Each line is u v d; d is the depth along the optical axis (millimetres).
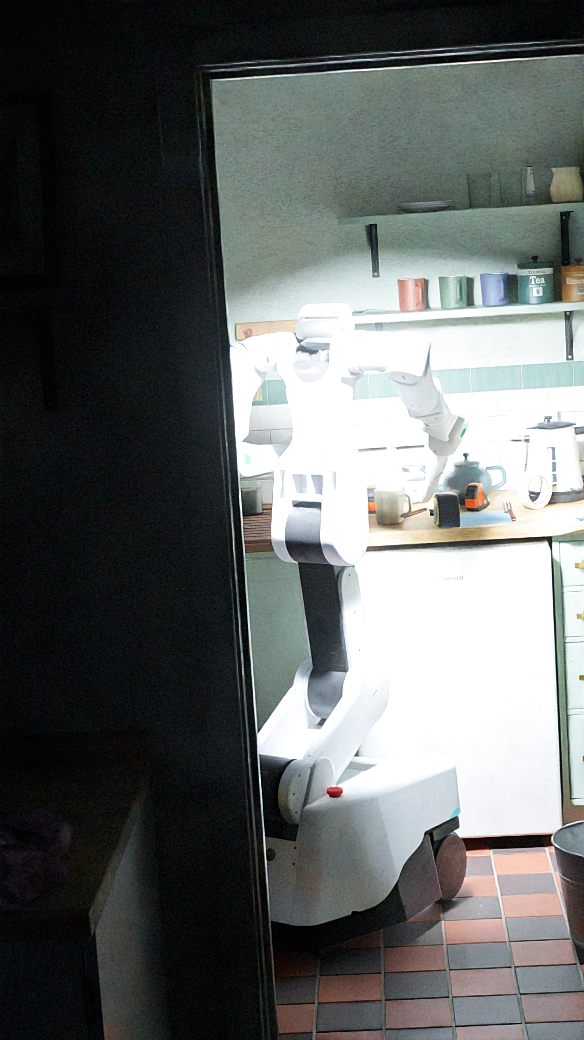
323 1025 4110
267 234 5522
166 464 2993
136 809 2871
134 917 2785
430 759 4731
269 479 5636
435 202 5303
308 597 4690
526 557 4988
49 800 2882
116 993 2575
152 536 3014
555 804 5097
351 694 4652
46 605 3040
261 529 5228
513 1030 4025
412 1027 4072
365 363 4514
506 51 2909
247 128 5473
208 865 3102
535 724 5063
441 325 5545
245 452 4635
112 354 2968
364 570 5012
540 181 5465
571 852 4361
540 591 5002
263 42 2861
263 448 4714
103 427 2988
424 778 4630
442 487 5420
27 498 3012
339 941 4412
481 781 5095
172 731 3066
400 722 5077
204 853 3098
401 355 4475
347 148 5471
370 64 2922
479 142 5453
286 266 5535
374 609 5028
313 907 4384
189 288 2928
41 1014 2463
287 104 5457
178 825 3092
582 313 5523
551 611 5012
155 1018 2948
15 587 3037
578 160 5450
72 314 2960
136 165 2918
